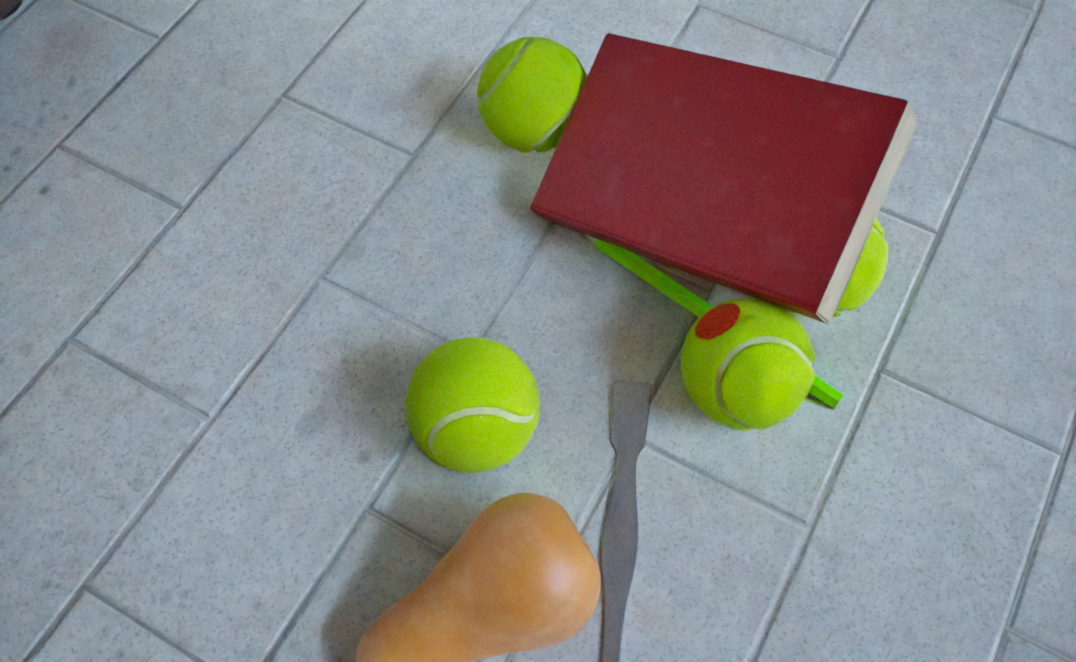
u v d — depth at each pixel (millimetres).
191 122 626
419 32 660
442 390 465
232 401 534
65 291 569
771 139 500
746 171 503
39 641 476
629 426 522
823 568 487
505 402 466
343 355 547
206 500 508
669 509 503
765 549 492
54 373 544
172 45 658
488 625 430
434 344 549
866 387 533
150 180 605
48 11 674
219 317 559
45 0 679
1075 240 576
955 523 497
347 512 504
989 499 503
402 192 598
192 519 504
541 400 532
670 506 503
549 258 575
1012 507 501
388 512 504
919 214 586
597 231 540
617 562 488
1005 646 469
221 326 556
